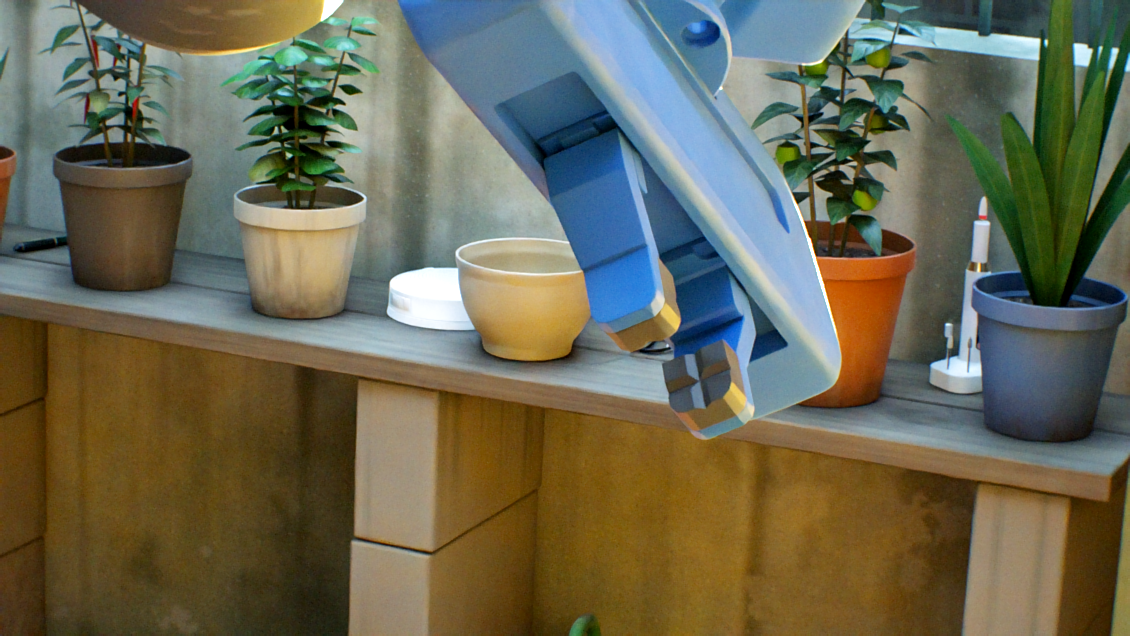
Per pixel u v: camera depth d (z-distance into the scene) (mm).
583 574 3400
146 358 3601
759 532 3290
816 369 800
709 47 777
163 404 3605
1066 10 2778
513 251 3179
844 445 2885
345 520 3525
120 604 3701
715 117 794
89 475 3678
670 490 3328
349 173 3420
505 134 706
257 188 3286
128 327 3225
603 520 3373
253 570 3599
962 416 2950
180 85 3495
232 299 3298
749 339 756
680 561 3341
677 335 761
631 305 694
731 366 732
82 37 3542
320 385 3499
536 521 3391
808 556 3270
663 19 766
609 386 3007
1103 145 2851
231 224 3505
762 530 3288
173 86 3500
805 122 2932
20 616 3682
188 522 3626
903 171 3125
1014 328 2838
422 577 3143
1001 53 3064
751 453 3274
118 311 3228
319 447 3519
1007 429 2883
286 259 3193
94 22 3530
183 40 877
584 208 706
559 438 3375
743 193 779
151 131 3285
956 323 3136
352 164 3416
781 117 3173
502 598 3332
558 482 3388
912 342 3163
